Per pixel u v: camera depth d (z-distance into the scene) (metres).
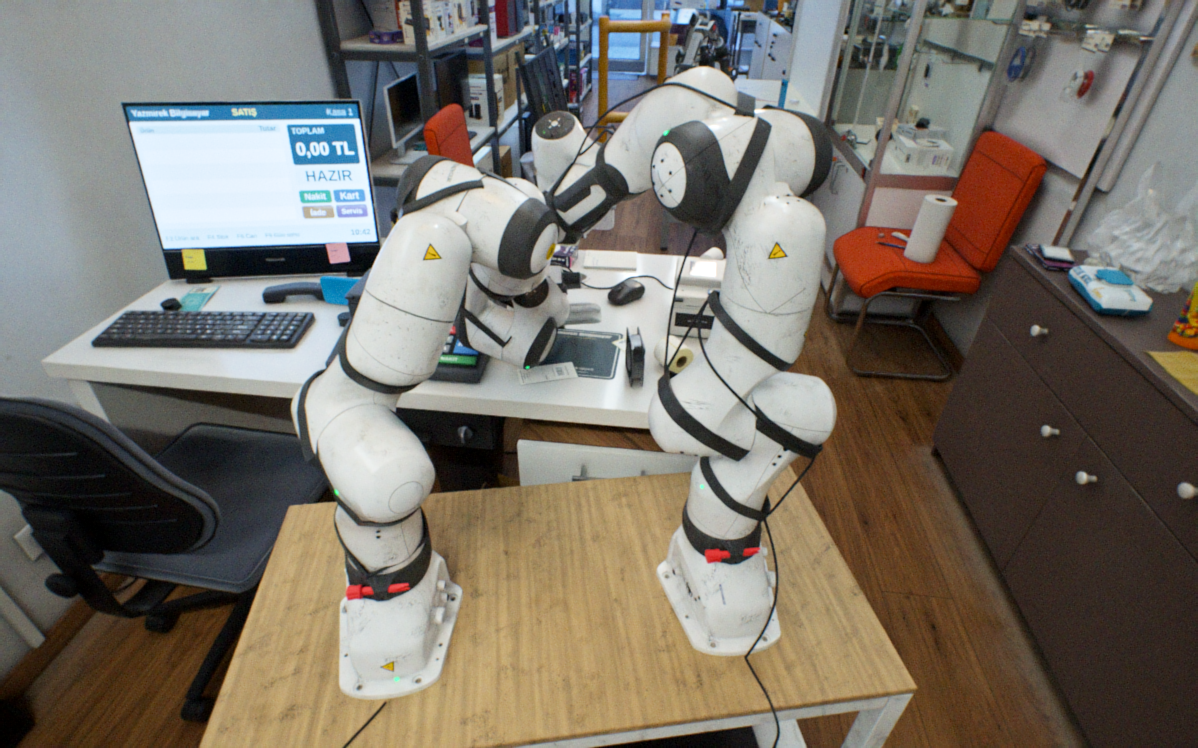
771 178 0.658
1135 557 1.230
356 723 0.810
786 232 0.629
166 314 1.399
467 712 0.824
